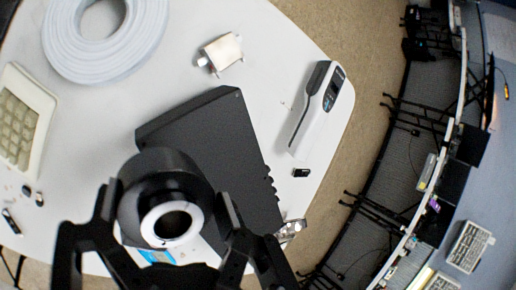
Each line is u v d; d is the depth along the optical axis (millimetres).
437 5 1747
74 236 65
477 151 1123
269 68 351
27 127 124
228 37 263
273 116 390
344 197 2119
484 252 872
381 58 1741
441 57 1774
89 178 234
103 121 228
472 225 1130
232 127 262
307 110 385
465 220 1231
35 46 128
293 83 392
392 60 1916
